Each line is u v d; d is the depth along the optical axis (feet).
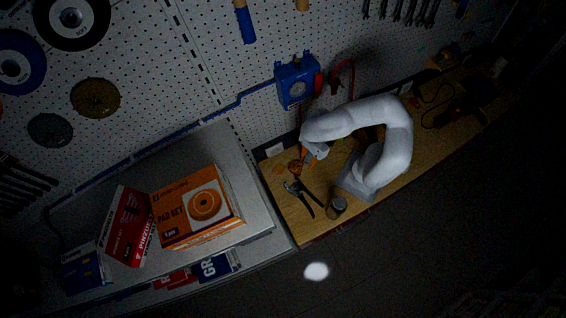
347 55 2.512
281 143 3.341
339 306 4.911
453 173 5.933
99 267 1.751
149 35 1.371
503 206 5.210
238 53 1.882
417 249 5.222
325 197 3.241
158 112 1.996
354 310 4.814
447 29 2.846
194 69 1.810
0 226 1.827
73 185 2.122
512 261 4.470
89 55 1.231
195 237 1.658
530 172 5.437
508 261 4.505
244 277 5.491
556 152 5.487
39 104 1.242
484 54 4.146
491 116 3.436
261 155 3.435
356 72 2.878
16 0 0.635
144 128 2.063
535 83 6.934
